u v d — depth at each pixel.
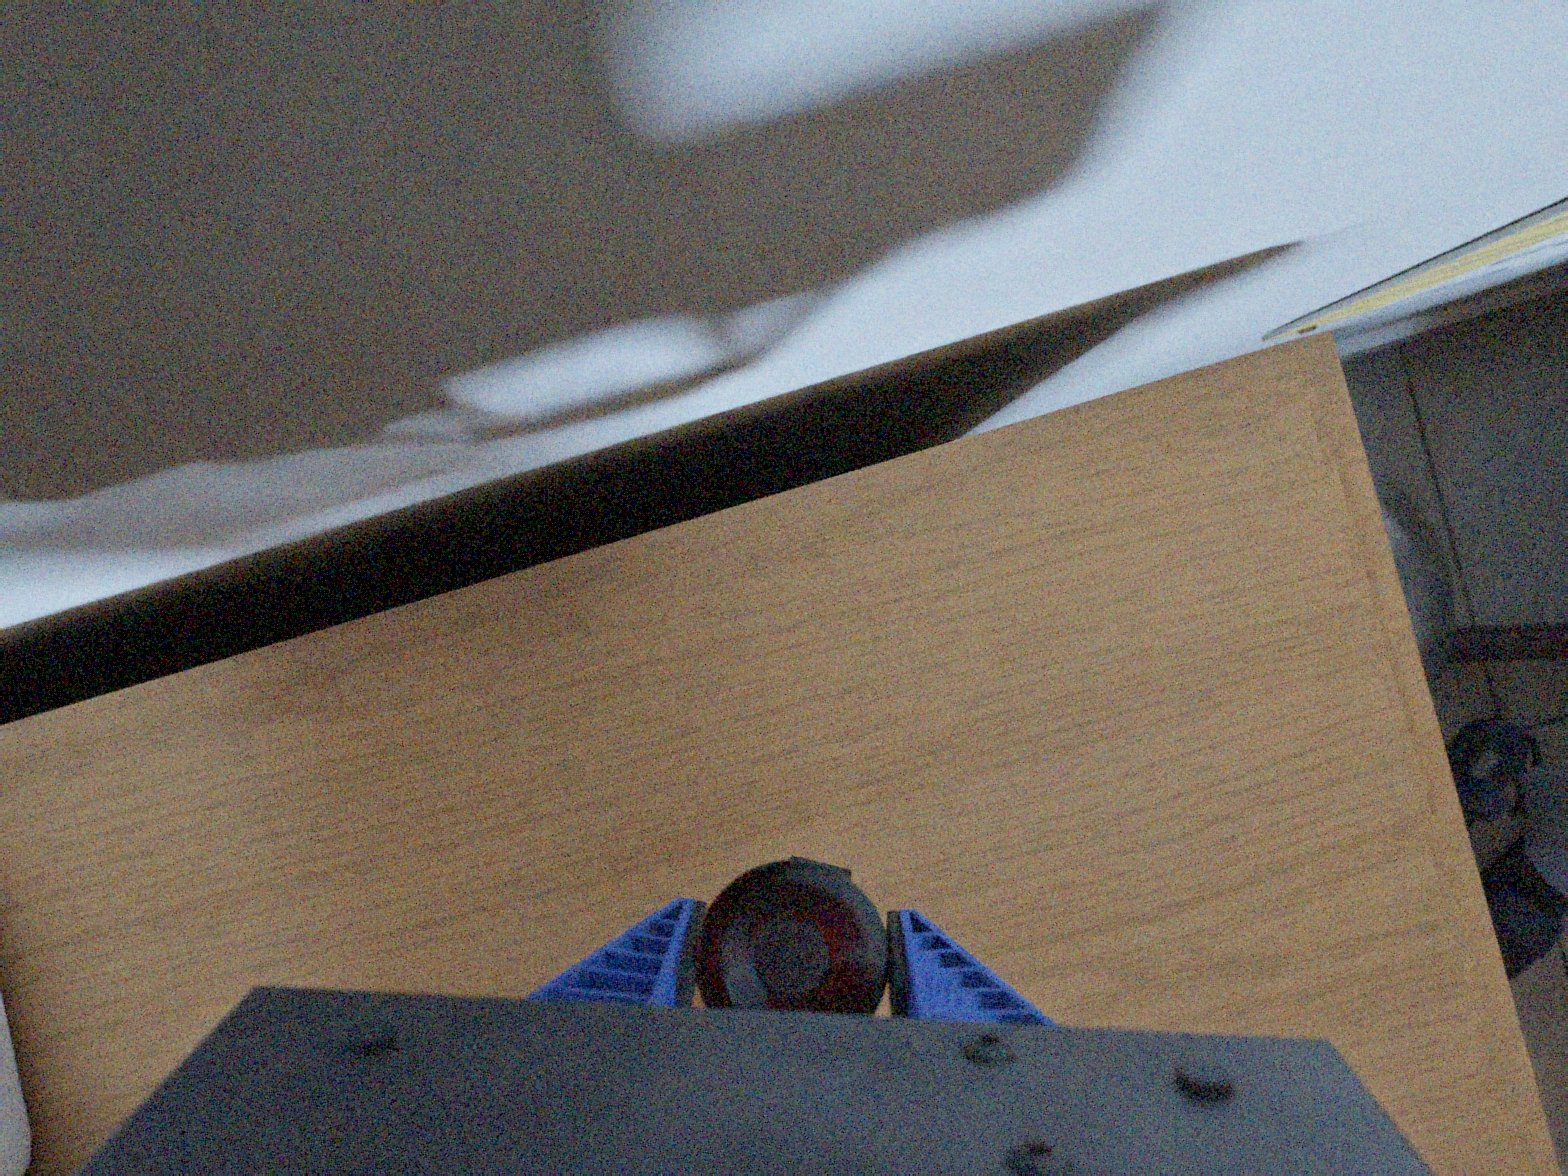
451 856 0.321
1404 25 0.144
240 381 0.148
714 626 0.317
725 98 0.104
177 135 0.082
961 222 0.179
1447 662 1.158
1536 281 1.090
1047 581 0.315
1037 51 0.115
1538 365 1.197
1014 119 0.135
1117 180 0.182
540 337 0.172
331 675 0.319
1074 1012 0.320
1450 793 0.322
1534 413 1.199
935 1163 0.141
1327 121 0.184
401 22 0.076
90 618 0.363
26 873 0.323
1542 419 1.199
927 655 0.317
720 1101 0.151
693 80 0.098
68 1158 0.326
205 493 0.215
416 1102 0.148
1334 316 0.651
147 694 0.320
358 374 0.162
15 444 0.146
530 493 0.380
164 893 0.322
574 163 0.108
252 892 0.322
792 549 0.316
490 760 0.319
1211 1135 0.148
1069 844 0.318
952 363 0.367
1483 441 1.201
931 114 0.125
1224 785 0.317
